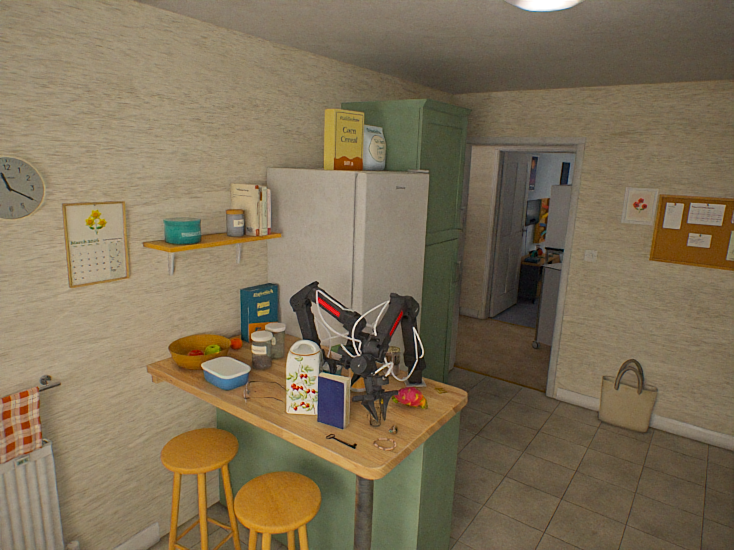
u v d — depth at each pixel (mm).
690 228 3291
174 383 2084
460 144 3101
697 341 3379
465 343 5186
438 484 1985
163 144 2101
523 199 6389
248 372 2038
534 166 7059
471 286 6051
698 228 3265
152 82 2020
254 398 1923
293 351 1786
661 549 2449
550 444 3345
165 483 2382
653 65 2730
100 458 2093
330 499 2146
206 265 2377
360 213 2250
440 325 3283
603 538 2508
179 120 2144
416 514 1878
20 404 1726
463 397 1994
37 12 1661
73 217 1842
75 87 1791
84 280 1916
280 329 2278
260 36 2395
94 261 1934
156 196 2112
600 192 3586
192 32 2129
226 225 2329
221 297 2481
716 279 3260
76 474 2019
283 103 2613
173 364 2209
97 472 2092
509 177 5858
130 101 1960
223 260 2455
